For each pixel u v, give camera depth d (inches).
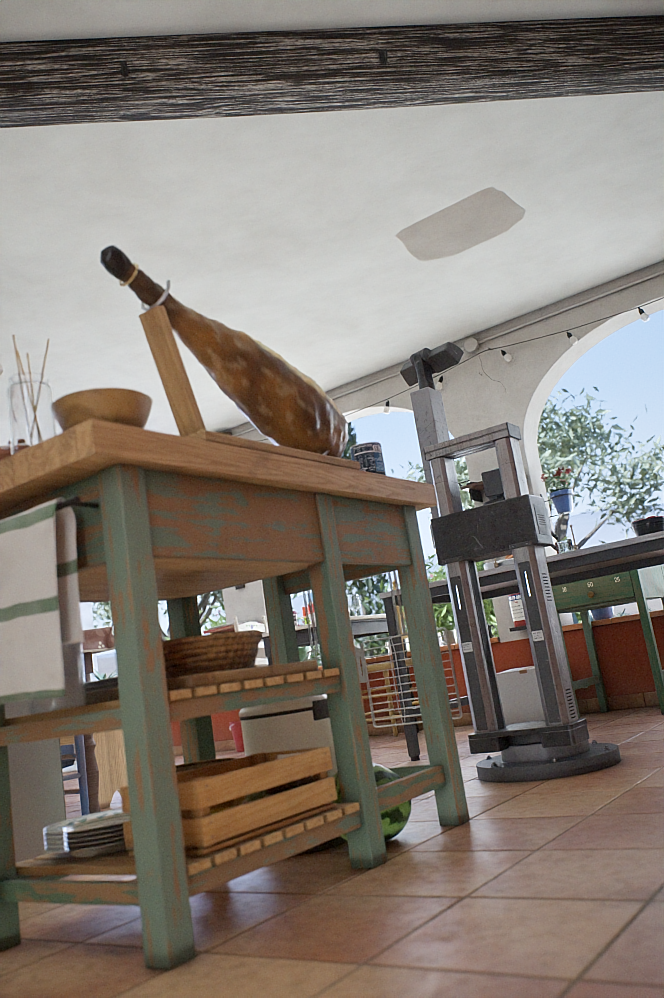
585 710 189.47
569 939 47.49
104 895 57.89
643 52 110.62
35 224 137.65
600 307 195.19
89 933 65.00
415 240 161.93
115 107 103.10
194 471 64.91
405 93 108.42
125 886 56.78
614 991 39.65
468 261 173.96
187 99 103.55
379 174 138.59
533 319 204.57
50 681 57.41
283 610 100.24
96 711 62.78
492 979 43.42
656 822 72.66
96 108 102.84
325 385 234.32
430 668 87.76
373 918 57.37
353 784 73.50
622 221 167.15
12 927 64.80
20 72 99.47
